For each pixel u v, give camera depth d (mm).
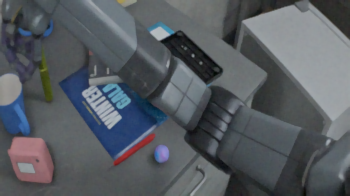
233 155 446
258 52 1123
